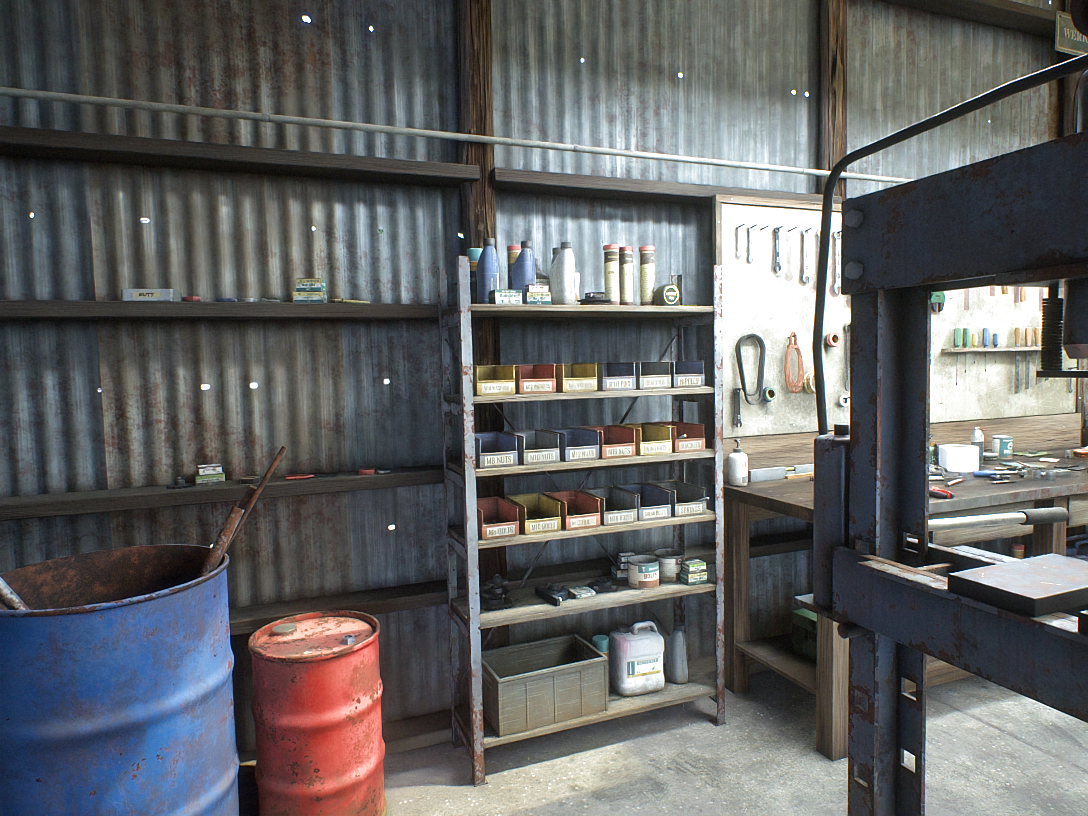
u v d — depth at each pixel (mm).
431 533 2719
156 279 2339
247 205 2422
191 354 2391
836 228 3158
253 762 2436
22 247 2205
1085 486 2811
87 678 1610
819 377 1167
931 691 2945
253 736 2529
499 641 2705
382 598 2532
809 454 3165
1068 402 3811
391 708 2709
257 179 2436
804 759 2469
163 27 2305
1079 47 3719
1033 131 3858
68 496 2191
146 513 2368
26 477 2232
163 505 2240
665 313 2624
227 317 2284
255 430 2464
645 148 2981
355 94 2536
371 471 2490
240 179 2406
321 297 2406
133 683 1654
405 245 2634
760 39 3170
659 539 3120
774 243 3037
